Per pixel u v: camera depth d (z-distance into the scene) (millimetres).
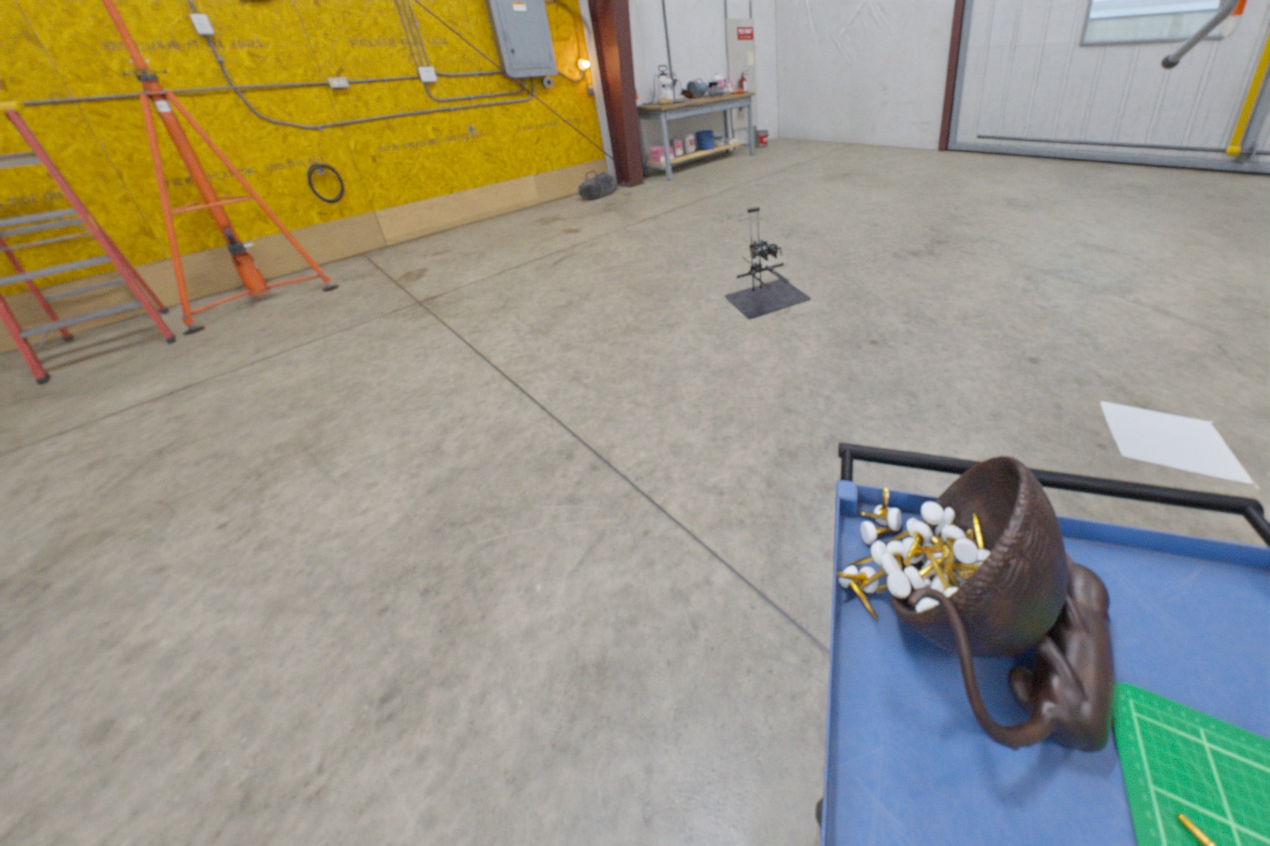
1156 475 1609
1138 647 469
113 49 2899
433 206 4431
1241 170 4768
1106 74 5262
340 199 3845
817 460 1750
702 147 6641
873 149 6975
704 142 6601
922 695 444
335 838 947
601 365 2378
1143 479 1597
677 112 5742
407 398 2224
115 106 2950
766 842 910
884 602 520
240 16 3265
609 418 2021
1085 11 5201
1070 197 4401
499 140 4765
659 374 2283
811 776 989
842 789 390
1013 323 2515
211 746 1091
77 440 2086
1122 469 1639
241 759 1067
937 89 6449
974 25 5935
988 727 362
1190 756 395
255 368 2534
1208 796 374
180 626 1338
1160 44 4902
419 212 4353
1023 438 1790
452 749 1062
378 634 1289
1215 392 1956
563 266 3579
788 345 2446
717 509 1585
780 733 1055
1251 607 495
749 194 5121
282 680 1203
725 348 2454
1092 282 2878
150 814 994
